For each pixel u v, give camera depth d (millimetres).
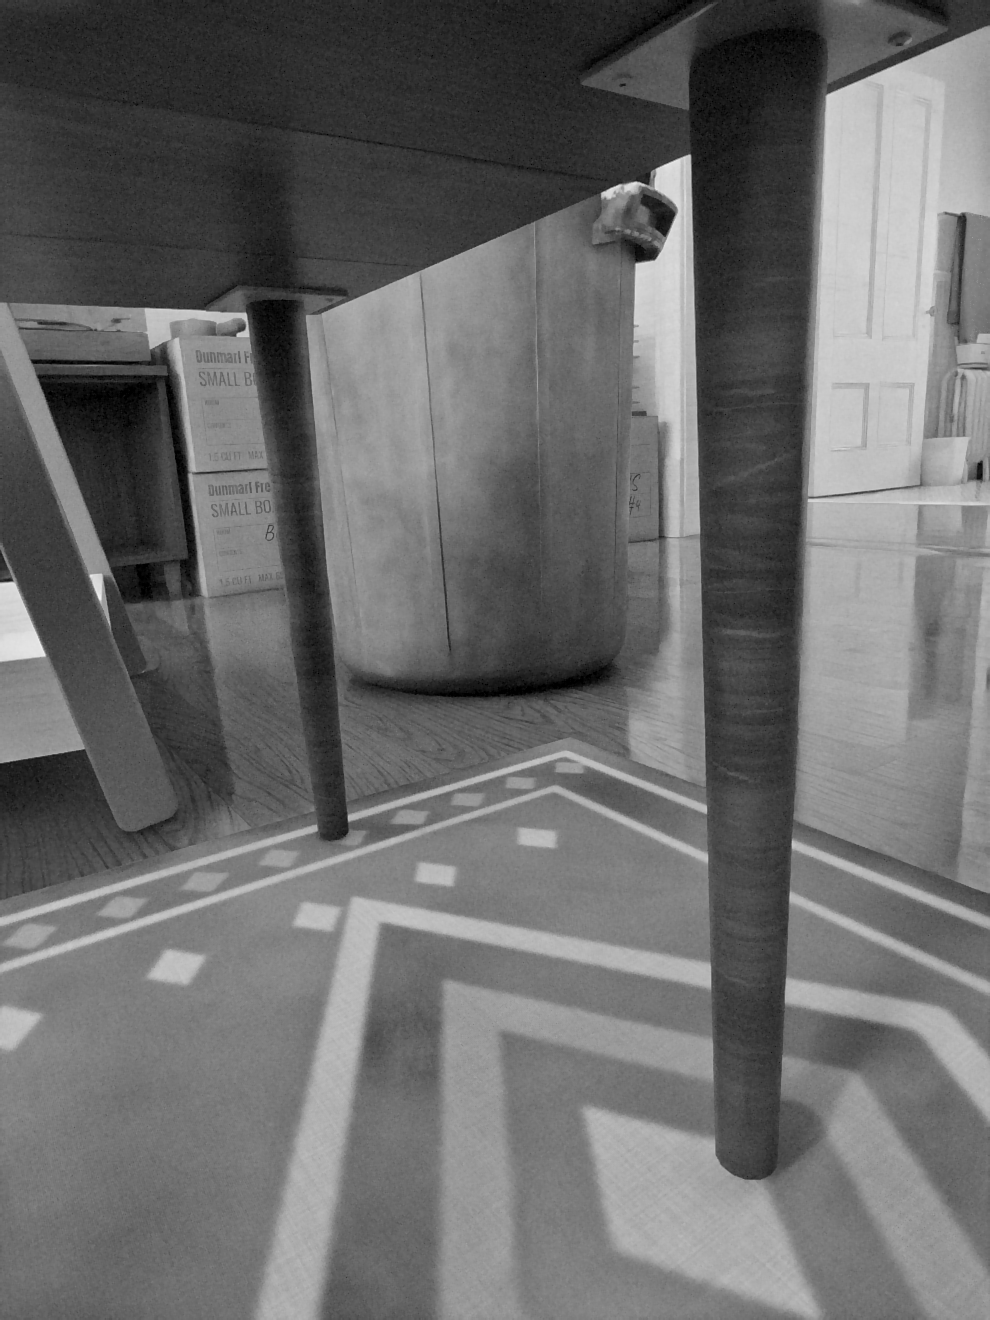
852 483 4506
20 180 350
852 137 4078
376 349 1009
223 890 638
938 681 1086
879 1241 333
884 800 743
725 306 275
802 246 268
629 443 1176
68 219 406
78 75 263
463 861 663
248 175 361
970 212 4886
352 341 1023
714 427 289
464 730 994
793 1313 307
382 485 1057
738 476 286
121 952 563
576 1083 425
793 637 301
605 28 254
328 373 1062
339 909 602
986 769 798
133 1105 426
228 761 932
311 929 578
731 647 302
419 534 1056
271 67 266
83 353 1905
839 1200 352
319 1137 399
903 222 4405
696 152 275
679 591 1851
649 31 256
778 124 258
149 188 370
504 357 995
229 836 731
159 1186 377
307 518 644
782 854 321
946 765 813
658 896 596
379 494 1063
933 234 4545
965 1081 412
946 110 4606
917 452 4797
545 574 1078
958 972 495
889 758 838
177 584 2115
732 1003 338
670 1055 441
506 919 578
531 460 1035
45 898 641
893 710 982
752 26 250
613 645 1193
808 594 1733
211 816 787
